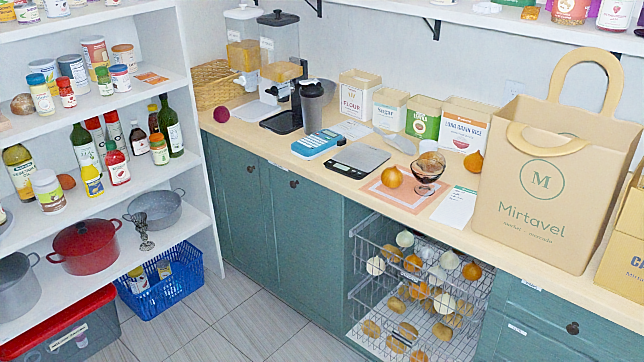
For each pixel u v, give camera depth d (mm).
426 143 1721
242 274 2506
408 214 1402
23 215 1730
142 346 2115
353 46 2007
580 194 1068
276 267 2123
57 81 1578
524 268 1196
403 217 1413
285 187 1830
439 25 1693
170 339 2148
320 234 1801
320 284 1948
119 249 2040
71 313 1918
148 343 2129
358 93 1905
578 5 1161
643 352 1100
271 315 2262
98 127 1897
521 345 1351
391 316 2087
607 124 1131
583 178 1048
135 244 2108
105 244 1923
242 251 2304
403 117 1855
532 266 1200
